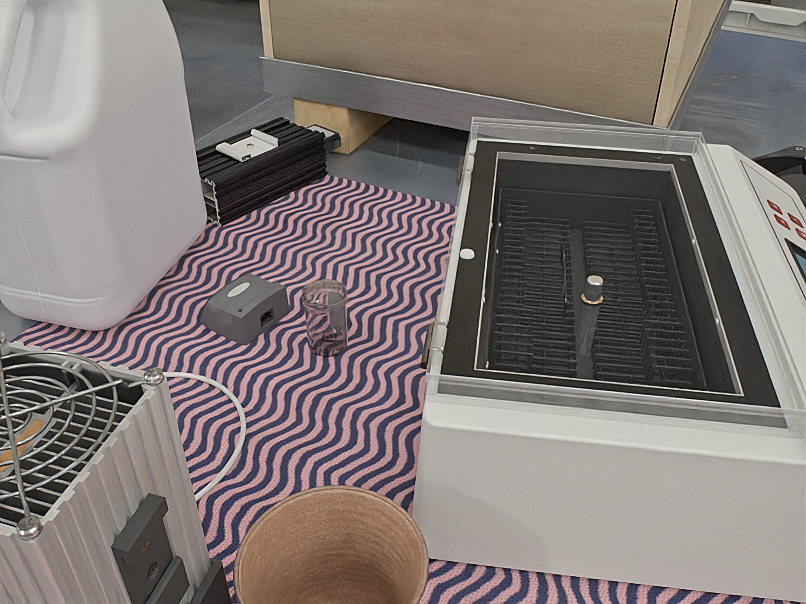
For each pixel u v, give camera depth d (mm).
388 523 367
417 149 891
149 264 624
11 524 251
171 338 609
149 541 297
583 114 726
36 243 556
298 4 799
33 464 274
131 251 595
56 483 267
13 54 533
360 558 391
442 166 857
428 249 716
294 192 804
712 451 366
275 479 494
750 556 403
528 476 392
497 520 415
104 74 531
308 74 835
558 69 718
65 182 523
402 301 650
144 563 296
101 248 563
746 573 412
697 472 373
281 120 832
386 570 384
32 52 530
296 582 391
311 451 514
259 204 772
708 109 997
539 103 744
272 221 756
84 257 559
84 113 519
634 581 429
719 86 1065
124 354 593
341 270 688
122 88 551
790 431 376
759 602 423
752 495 377
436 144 903
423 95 789
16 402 300
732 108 1001
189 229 681
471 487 403
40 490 263
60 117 515
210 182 721
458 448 387
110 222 562
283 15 814
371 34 782
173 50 609
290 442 520
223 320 600
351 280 675
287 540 372
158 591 304
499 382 378
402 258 704
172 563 315
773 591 417
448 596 427
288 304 630
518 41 720
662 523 398
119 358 589
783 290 455
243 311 591
